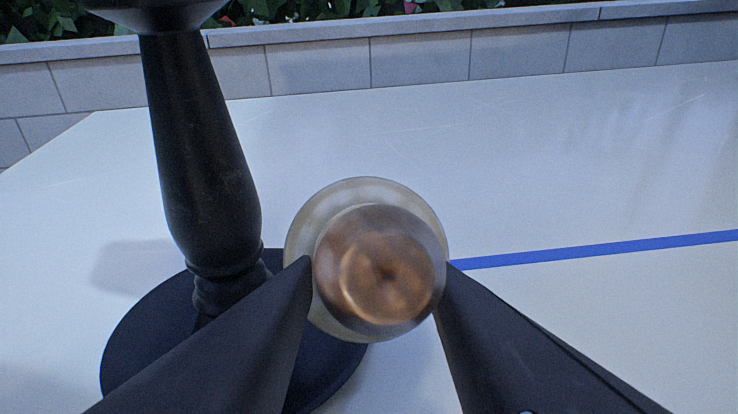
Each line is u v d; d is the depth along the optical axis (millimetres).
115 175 512
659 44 1751
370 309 56
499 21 1637
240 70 1654
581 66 1767
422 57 1692
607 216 371
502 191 421
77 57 1565
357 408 223
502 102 681
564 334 258
